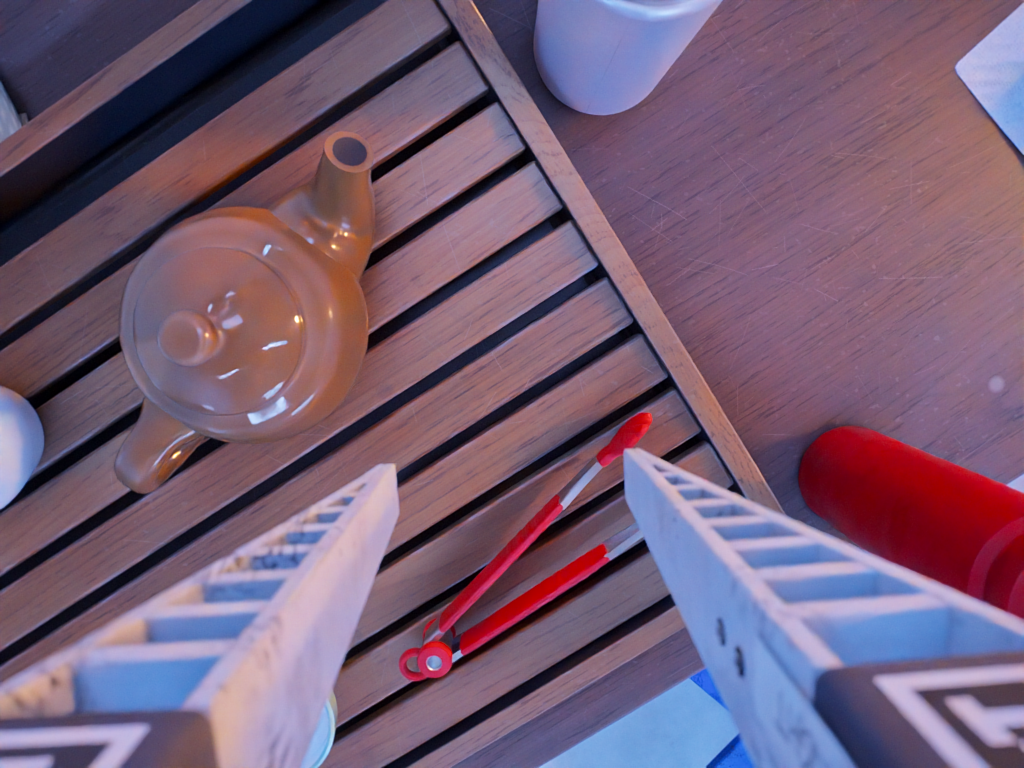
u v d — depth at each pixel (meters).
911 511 0.293
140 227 0.331
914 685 0.063
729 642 0.094
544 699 0.359
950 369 0.396
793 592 0.090
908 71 0.375
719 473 0.351
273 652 0.084
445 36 0.329
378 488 0.154
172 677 0.078
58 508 0.348
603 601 0.359
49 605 0.354
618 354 0.343
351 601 0.123
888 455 0.337
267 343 0.264
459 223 0.333
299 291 0.275
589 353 0.384
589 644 0.369
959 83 0.376
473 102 0.333
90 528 0.392
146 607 0.092
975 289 0.391
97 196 0.369
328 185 0.272
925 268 0.389
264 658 0.081
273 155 0.367
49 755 0.060
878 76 0.375
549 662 0.363
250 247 0.272
